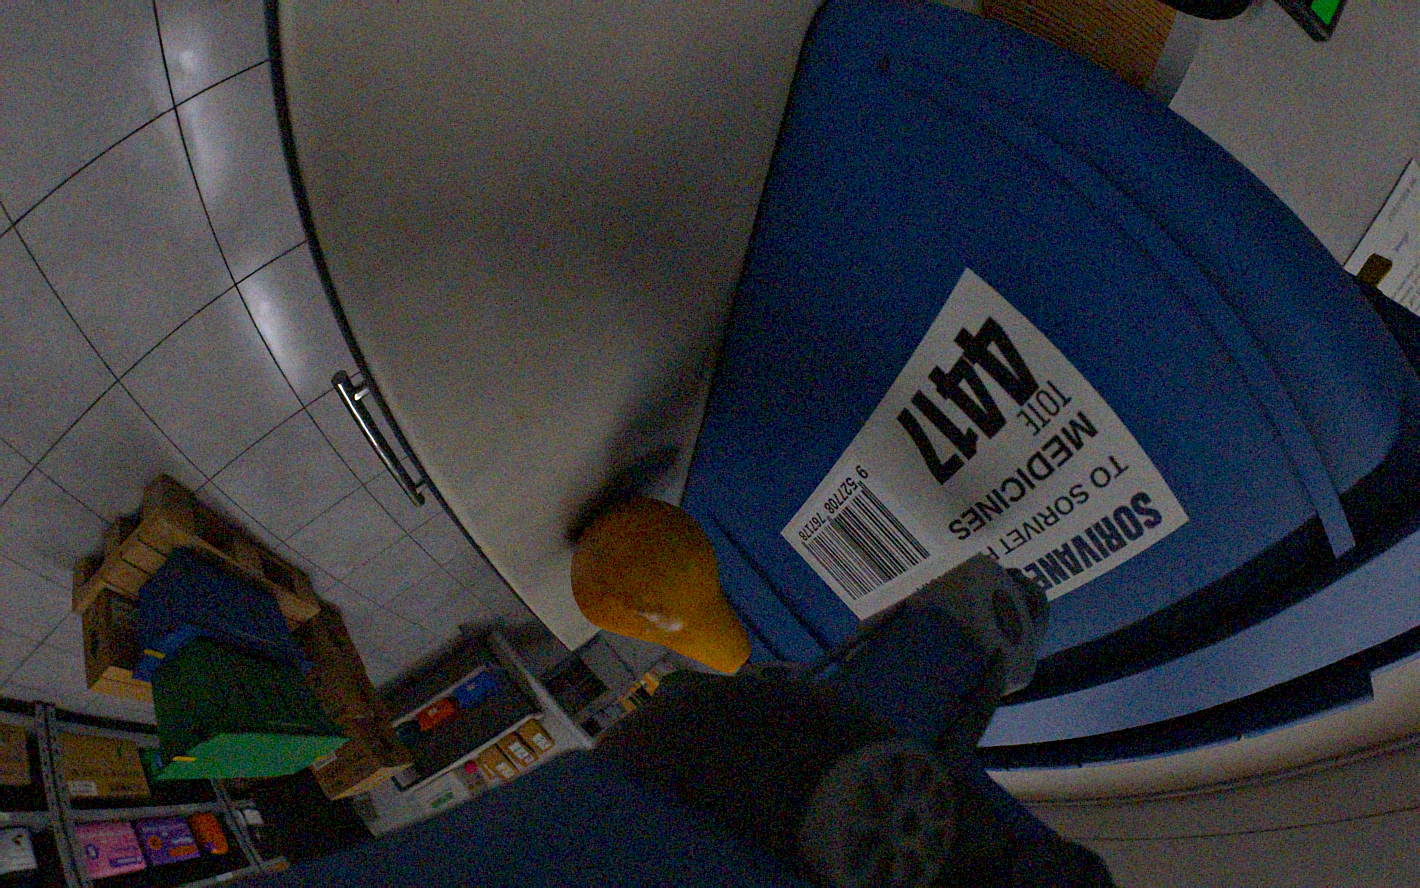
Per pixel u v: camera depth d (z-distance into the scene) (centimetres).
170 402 37.2
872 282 11.2
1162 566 6.1
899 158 8.6
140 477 31.4
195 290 35.3
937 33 6.1
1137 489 6.4
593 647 557.9
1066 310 7.1
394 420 8.5
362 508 111.1
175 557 36.9
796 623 23.3
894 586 15.1
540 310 9.9
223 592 49.0
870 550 15.4
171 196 21.3
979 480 10.4
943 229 8.7
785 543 21.0
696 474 25.5
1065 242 6.4
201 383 44.4
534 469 14.3
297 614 86.0
